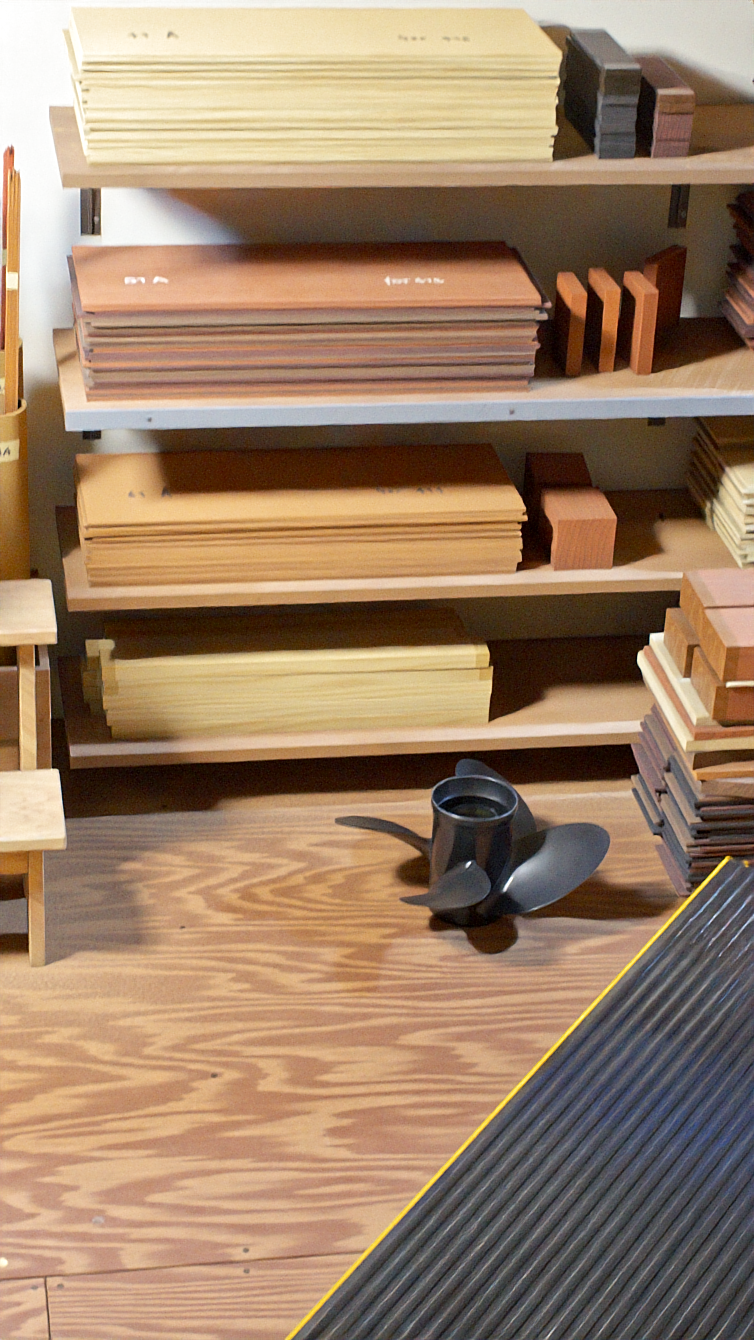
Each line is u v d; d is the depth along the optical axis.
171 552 3.276
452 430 3.539
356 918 3.239
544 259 3.442
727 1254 1.757
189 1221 2.722
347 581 3.331
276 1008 3.064
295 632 3.547
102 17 3.100
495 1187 1.807
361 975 3.131
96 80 2.974
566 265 3.451
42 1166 2.790
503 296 3.188
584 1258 1.747
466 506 3.327
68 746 3.397
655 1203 1.800
